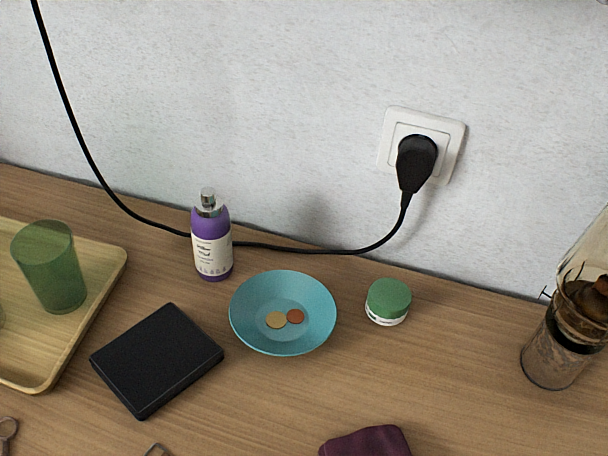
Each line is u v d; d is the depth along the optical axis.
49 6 0.556
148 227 0.677
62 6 0.551
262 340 0.553
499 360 0.558
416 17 0.449
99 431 0.480
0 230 0.650
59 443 0.467
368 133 0.552
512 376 0.544
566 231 0.553
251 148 0.616
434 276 0.643
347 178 0.602
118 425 0.486
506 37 0.434
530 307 0.612
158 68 0.575
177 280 0.618
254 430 0.493
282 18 0.490
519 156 0.511
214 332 0.570
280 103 0.560
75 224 0.674
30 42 0.602
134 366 0.514
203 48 0.540
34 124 0.704
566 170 0.503
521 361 0.555
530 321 0.597
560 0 0.395
